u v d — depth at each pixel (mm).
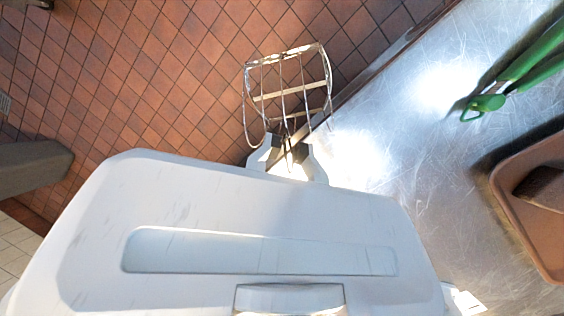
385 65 247
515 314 376
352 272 82
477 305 379
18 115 1403
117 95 1238
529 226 292
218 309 56
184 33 1037
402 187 298
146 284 53
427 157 274
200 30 1021
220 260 66
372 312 65
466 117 247
